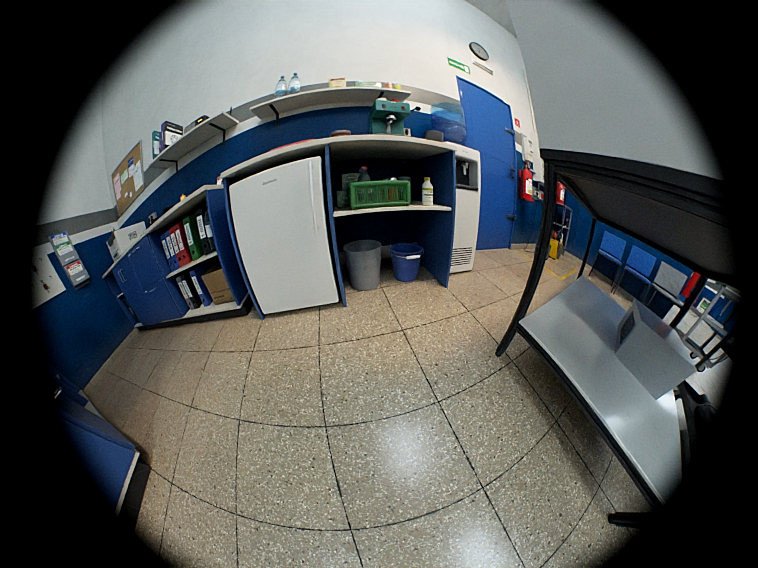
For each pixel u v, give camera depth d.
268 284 0.786
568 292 0.595
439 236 1.075
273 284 0.796
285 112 0.604
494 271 1.317
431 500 0.169
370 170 1.083
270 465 0.219
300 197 0.637
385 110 0.555
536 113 0.148
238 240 0.617
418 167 1.080
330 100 0.631
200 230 0.558
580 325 0.378
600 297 0.487
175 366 0.365
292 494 0.150
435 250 1.165
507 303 0.936
